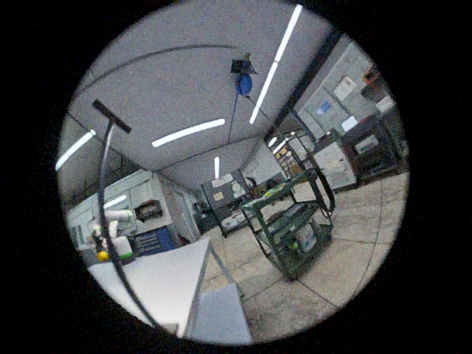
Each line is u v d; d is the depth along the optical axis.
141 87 0.687
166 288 0.180
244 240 1.817
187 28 0.377
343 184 1.156
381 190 0.477
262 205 0.656
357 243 0.364
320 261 0.506
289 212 1.037
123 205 1.786
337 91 1.003
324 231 0.709
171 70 0.724
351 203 0.827
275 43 0.732
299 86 1.635
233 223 2.727
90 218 1.228
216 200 2.696
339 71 0.756
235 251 1.503
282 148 7.054
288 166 7.140
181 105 1.238
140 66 0.488
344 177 1.119
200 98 1.290
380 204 0.394
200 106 1.428
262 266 0.866
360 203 0.680
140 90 0.708
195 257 0.425
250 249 1.379
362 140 0.789
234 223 2.742
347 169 1.043
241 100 1.672
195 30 0.424
